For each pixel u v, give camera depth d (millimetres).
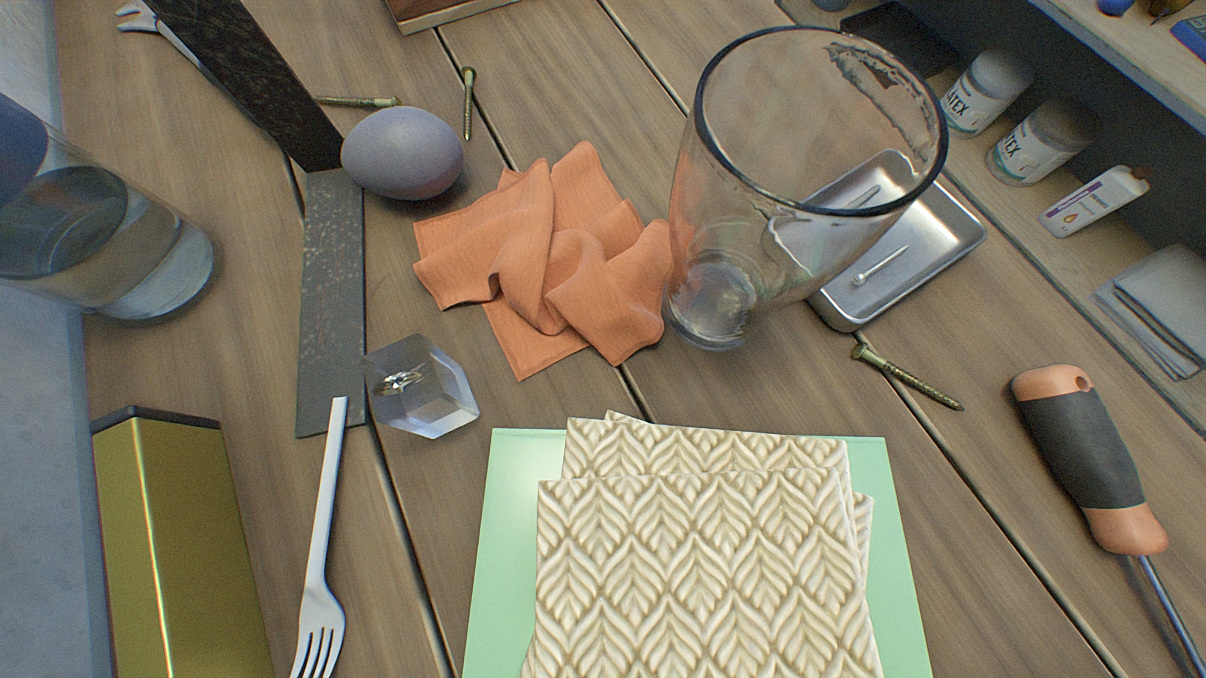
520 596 214
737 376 268
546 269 270
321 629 215
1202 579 231
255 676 198
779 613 191
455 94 350
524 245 259
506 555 221
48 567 210
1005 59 1264
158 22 353
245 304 279
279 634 215
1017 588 228
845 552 199
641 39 377
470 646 206
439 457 247
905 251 299
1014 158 1272
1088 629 223
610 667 182
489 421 255
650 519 204
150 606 176
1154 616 224
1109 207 1128
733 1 398
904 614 214
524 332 273
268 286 284
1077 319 286
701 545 199
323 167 311
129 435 200
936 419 260
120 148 323
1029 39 1313
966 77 1289
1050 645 219
